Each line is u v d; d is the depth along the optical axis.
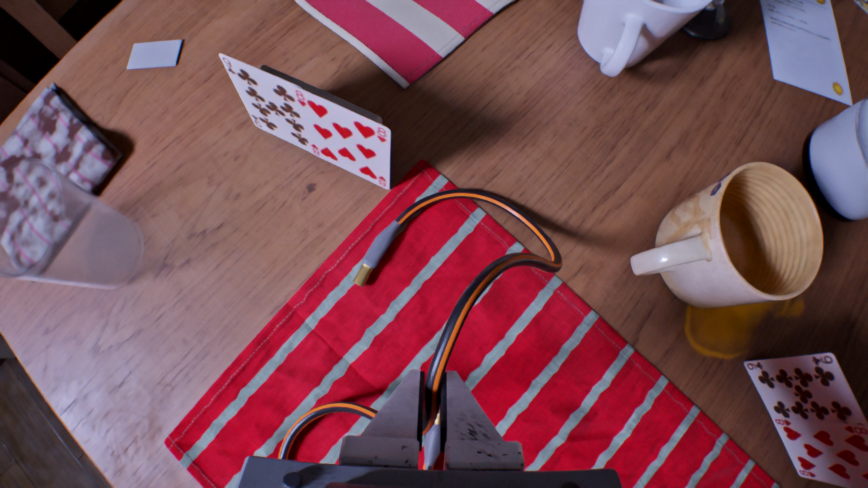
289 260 0.326
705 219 0.270
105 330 0.309
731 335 0.327
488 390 0.313
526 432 0.307
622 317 0.327
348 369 0.312
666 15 0.275
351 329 0.317
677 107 0.365
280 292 0.321
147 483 0.287
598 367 0.318
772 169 0.269
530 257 0.225
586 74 0.367
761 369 0.306
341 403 0.278
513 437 0.306
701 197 0.287
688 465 0.305
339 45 0.364
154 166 0.337
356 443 0.153
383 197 0.339
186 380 0.305
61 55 0.502
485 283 0.193
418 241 0.332
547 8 0.380
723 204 0.333
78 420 0.293
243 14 0.368
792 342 0.328
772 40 0.388
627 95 0.365
